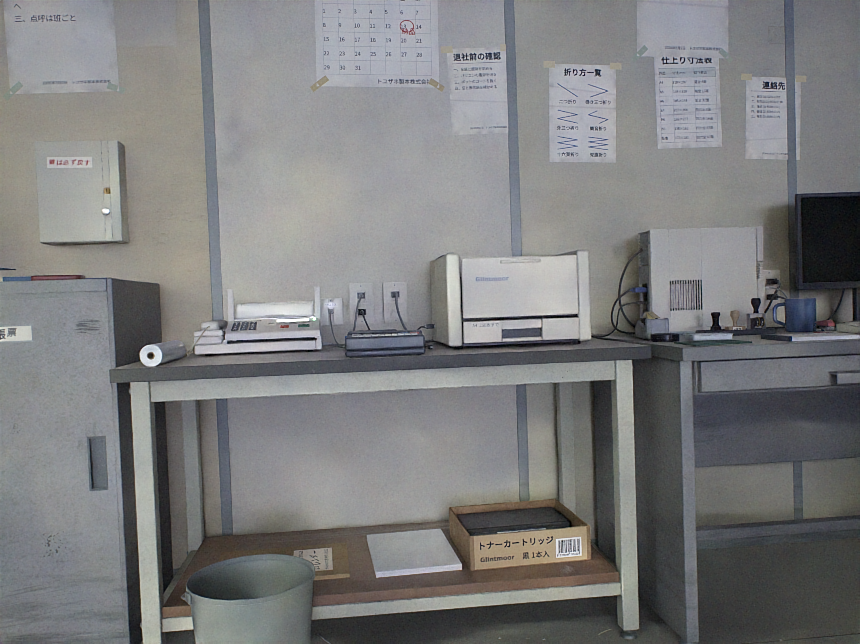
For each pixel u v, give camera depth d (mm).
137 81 2158
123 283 1825
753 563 2252
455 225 2272
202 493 2213
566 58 2295
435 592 1739
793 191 2387
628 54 2316
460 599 1744
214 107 2184
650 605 1908
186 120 2176
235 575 1589
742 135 2365
